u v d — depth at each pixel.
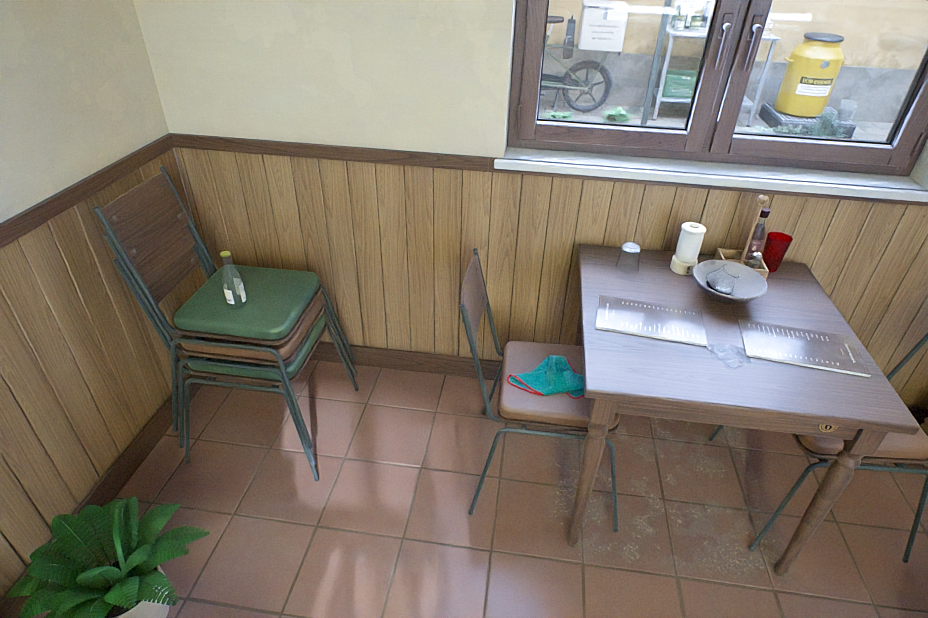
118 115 1.849
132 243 1.757
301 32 1.847
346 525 1.938
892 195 1.853
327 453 2.194
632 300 1.760
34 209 1.551
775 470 2.192
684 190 1.972
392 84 1.902
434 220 2.167
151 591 1.448
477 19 1.756
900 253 1.995
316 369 2.594
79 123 1.697
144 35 1.920
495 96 1.879
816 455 1.719
